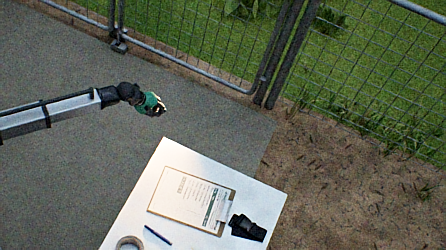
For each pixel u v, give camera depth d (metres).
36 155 3.347
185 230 2.363
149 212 2.374
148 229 2.330
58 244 3.108
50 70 3.660
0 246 3.047
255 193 2.507
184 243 2.334
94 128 3.505
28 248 3.068
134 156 3.458
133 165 3.426
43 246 3.088
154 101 2.260
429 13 2.764
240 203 2.470
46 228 3.140
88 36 3.849
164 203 2.402
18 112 1.995
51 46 3.755
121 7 3.550
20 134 2.023
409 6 2.772
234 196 2.478
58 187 3.272
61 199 3.239
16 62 3.644
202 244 2.346
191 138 3.592
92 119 3.535
